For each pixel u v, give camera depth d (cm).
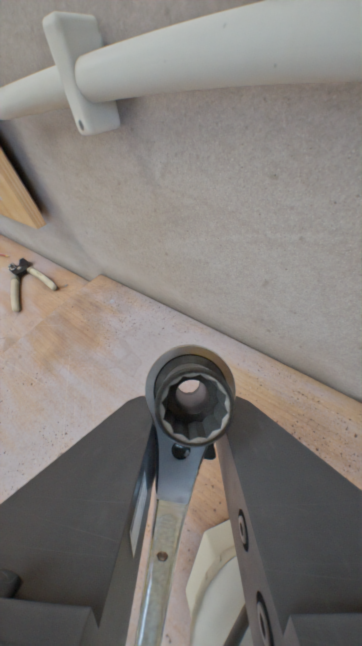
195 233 17.3
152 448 7.1
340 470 16.3
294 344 20.1
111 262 30.8
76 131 16.0
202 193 14.1
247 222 13.8
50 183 24.3
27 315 38.0
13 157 24.6
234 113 9.6
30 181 26.8
